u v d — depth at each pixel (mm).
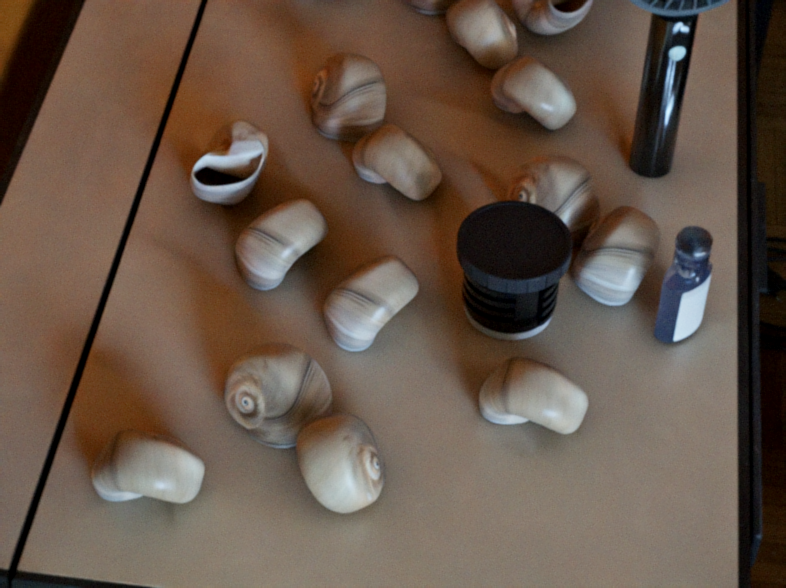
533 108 1143
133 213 1115
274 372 967
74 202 1114
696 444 988
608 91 1197
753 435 995
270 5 1256
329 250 1088
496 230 1021
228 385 982
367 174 1126
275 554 932
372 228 1102
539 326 1039
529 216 1029
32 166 1136
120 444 933
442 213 1113
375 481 943
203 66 1208
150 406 1000
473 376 1020
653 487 967
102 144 1152
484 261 1004
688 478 971
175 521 946
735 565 932
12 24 1235
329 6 1256
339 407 1002
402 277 1022
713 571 929
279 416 970
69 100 1182
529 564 931
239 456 977
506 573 926
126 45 1223
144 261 1079
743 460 981
